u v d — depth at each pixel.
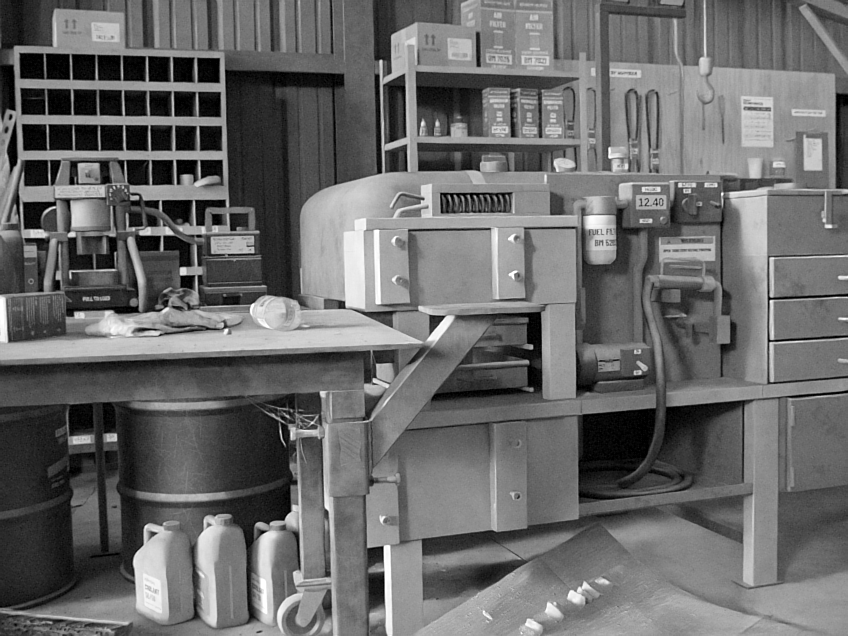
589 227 2.877
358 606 1.858
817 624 2.735
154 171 4.636
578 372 2.857
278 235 5.073
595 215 2.867
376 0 5.148
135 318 2.124
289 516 3.040
